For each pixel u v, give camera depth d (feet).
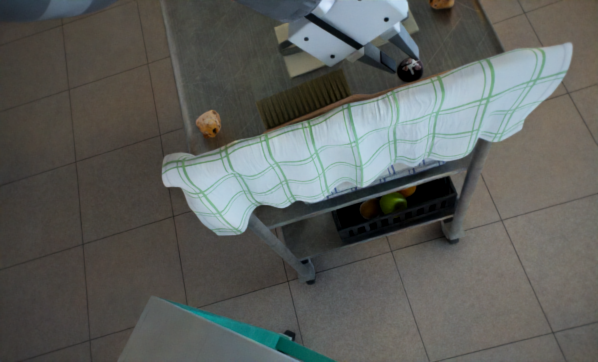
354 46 2.029
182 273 5.254
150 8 6.629
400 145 2.223
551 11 5.429
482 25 2.348
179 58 2.650
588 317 4.361
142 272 5.351
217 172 1.974
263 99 2.321
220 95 2.517
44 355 5.252
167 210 5.549
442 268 4.736
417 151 2.251
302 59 2.473
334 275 4.919
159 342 2.202
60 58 6.639
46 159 6.121
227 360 2.115
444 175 3.218
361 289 4.820
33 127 6.331
